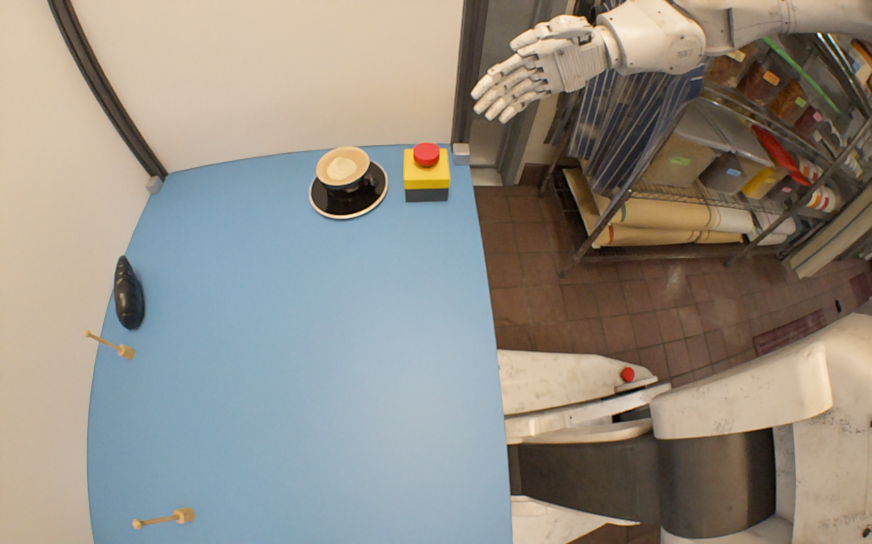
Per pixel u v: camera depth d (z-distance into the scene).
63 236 0.263
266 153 0.541
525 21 0.870
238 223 0.465
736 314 1.164
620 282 1.247
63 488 0.142
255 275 0.420
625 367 0.696
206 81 0.377
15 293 0.154
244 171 0.526
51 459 0.145
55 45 0.149
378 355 0.374
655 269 1.285
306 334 0.382
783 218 0.869
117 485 0.222
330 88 0.441
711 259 1.332
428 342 0.385
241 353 0.362
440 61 0.417
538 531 0.501
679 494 0.174
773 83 0.393
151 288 0.395
